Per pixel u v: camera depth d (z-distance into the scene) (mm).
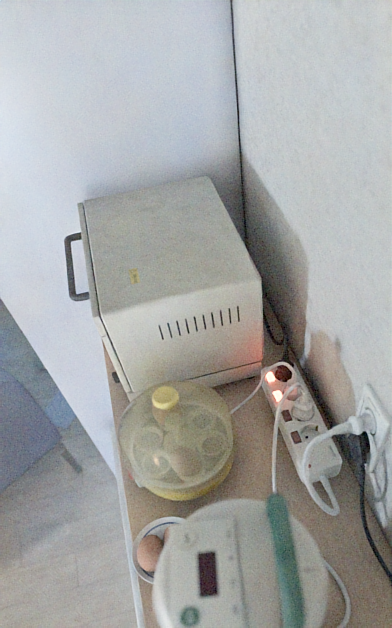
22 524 2161
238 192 894
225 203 905
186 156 812
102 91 702
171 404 574
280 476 705
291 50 511
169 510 684
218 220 713
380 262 445
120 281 639
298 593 306
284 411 716
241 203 915
